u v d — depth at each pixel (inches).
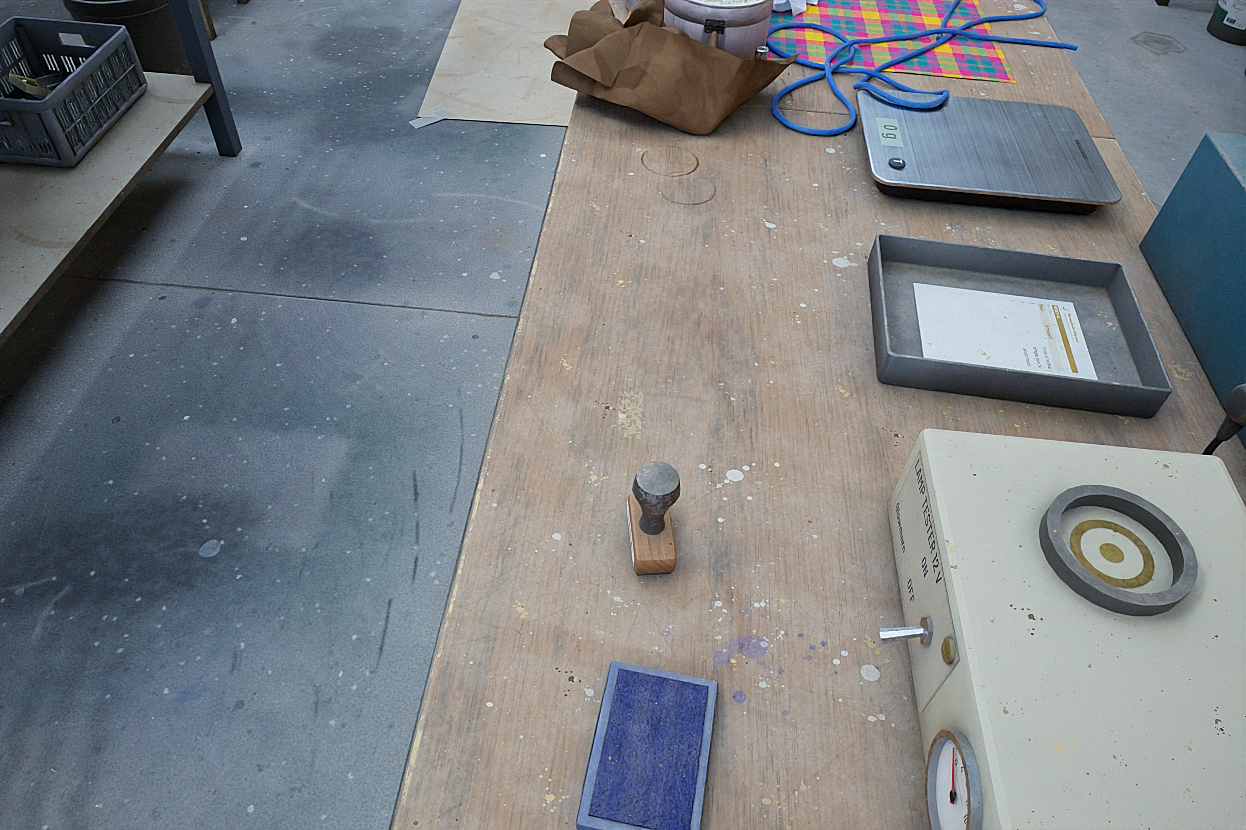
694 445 26.69
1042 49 46.95
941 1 50.48
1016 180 35.67
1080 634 18.70
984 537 20.31
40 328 78.86
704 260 32.94
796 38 46.17
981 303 31.64
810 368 29.25
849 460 26.60
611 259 32.69
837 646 22.35
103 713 55.60
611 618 22.56
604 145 38.10
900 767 20.32
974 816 16.65
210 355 77.63
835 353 29.81
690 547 24.17
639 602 22.92
